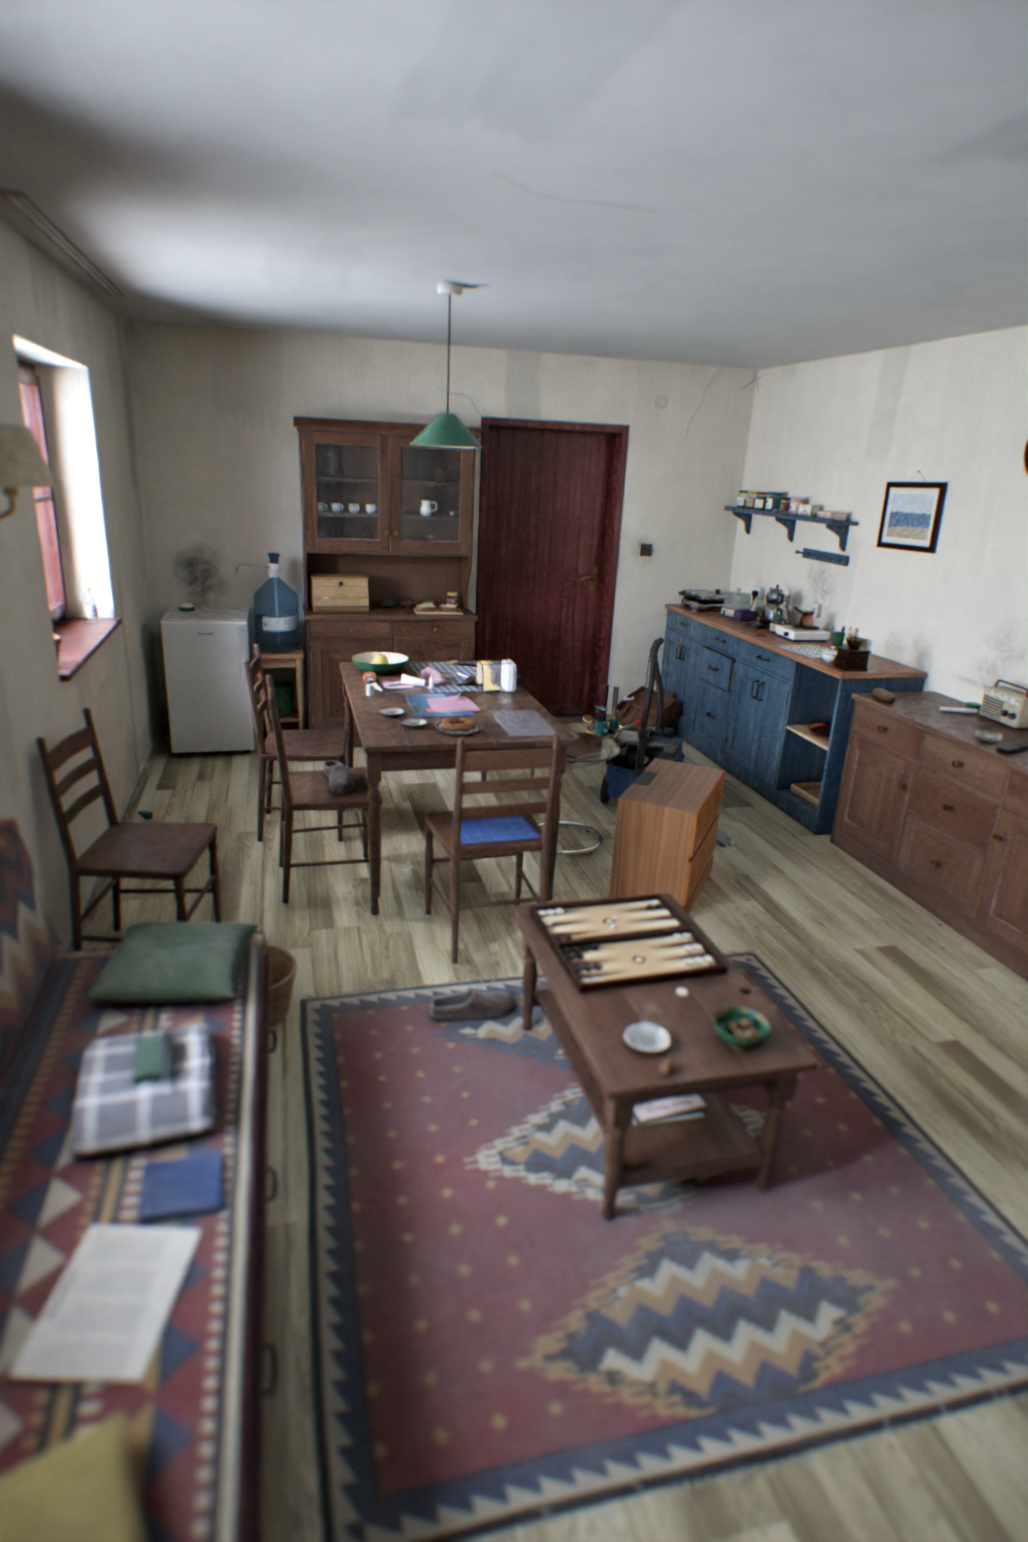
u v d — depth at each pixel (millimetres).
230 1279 1514
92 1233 1576
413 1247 2092
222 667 5159
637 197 2249
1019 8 1276
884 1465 1682
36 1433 1265
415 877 3941
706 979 2454
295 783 3735
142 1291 1474
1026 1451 1719
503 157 2004
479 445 3649
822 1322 1955
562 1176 2320
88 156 2138
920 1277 2076
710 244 2679
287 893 3647
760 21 1347
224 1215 1639
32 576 2905
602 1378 1812
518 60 1519
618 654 6328
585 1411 1748
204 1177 1710
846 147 1844
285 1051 2759
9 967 2047
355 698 3944
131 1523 1093
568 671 6445
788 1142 2478
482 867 4070
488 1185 2279
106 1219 1617
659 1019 2266
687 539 6167
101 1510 1091
